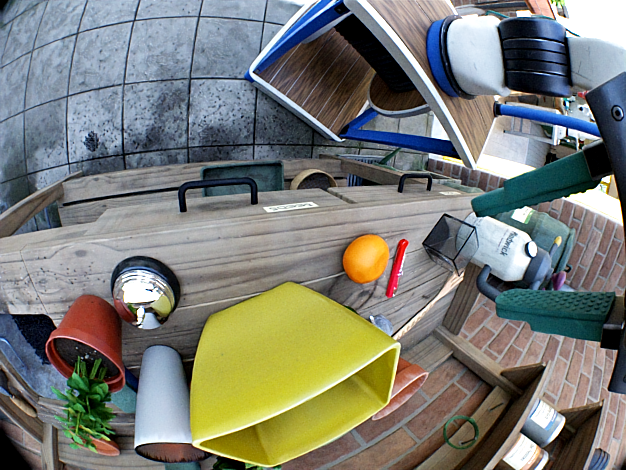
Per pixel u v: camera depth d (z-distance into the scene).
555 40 0.153
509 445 0.197
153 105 0.741
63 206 0.508
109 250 0.172
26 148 0.404
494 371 0.483
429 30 0.316
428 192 0.494
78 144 0.595
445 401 0.471
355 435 0.402
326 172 1.040
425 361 0.581
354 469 0.313
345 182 1.111
